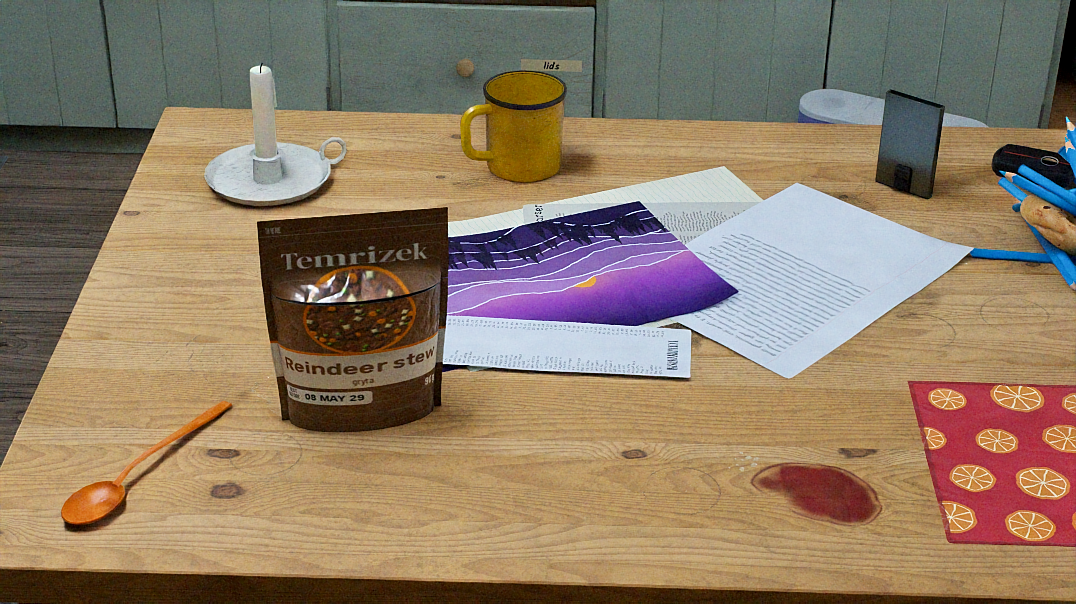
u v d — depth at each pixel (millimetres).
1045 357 1646
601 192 1893
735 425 1552
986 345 1662
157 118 3445
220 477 1483
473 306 1701
